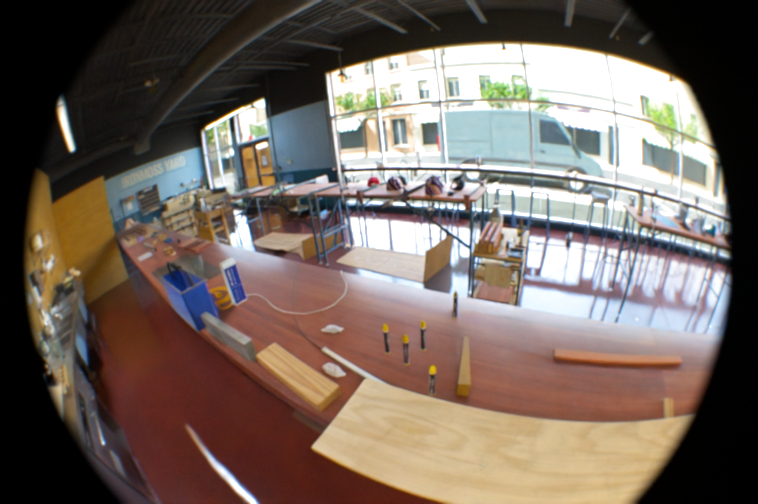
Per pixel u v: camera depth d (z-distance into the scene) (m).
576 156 6.492
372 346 0.941
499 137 7.640
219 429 1.648
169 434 1.485
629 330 0.728
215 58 2.487
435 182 2.897
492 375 0.746
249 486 1.230
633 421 0.411
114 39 1.356
